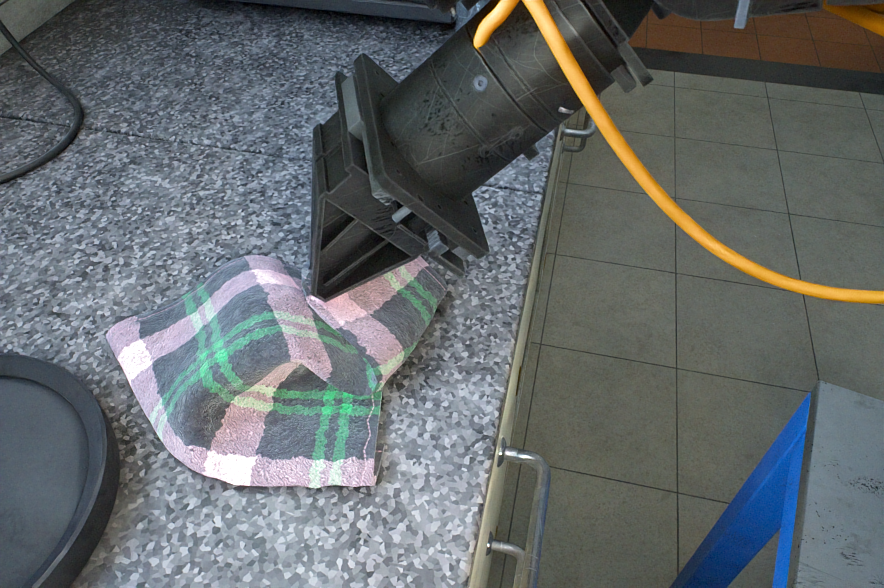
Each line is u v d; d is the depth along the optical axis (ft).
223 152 1.873
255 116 1.994
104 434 1.185
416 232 1.002
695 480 4.245
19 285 1.531
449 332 1.433
